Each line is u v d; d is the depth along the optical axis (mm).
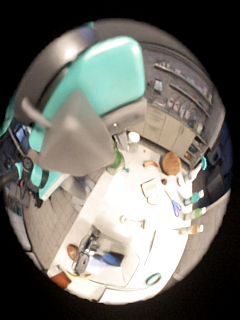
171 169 335
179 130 1035
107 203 335
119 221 285
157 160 474
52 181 360
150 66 779
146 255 164
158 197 323
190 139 919
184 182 352
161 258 121
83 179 1268
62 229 695
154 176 407
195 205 703
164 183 358
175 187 347
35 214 612
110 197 221
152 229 243
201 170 1157
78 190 759
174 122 1026
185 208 251
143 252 178
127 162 471
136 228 259
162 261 104
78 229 247
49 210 822
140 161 473
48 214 766
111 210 316
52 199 970
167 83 857
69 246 164
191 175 283
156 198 323
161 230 220
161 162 463
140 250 188
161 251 152
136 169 440
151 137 1620
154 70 809
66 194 1079
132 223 266
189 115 846
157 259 126
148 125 1472
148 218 279
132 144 566
